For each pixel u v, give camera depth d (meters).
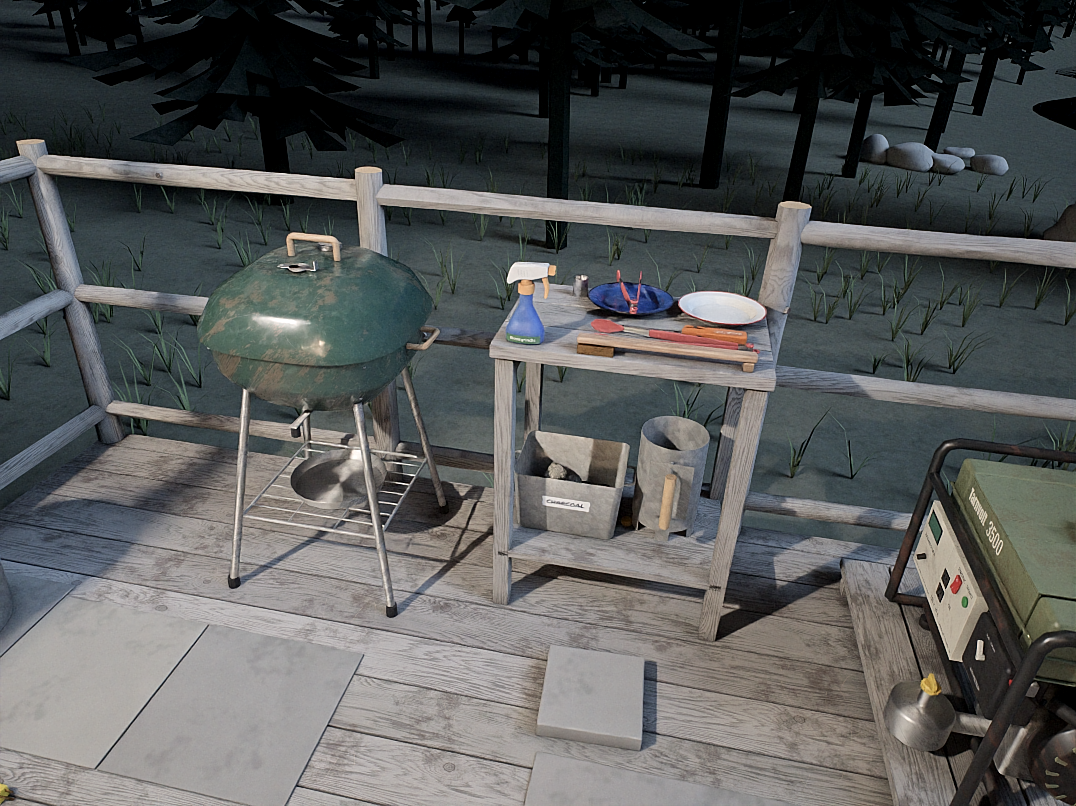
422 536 2.139
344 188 1.925
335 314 1.540
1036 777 1.351
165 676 1.678
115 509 2.198
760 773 1.525
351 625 1.836
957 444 1.627
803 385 1.922
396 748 1.547
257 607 1.886
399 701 1.647
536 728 1.577
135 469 2.377
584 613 1.898
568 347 1.557
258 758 1.510
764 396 1.496
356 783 1.477
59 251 2.183
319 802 1.440
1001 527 1.398
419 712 1.624
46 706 1.599
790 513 2.110
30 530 2.104
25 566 1.977
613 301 1.783
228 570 1.990
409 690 1.674
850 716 1.656
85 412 2.391
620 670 1.692
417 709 1.631
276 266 1.633
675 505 1.780
